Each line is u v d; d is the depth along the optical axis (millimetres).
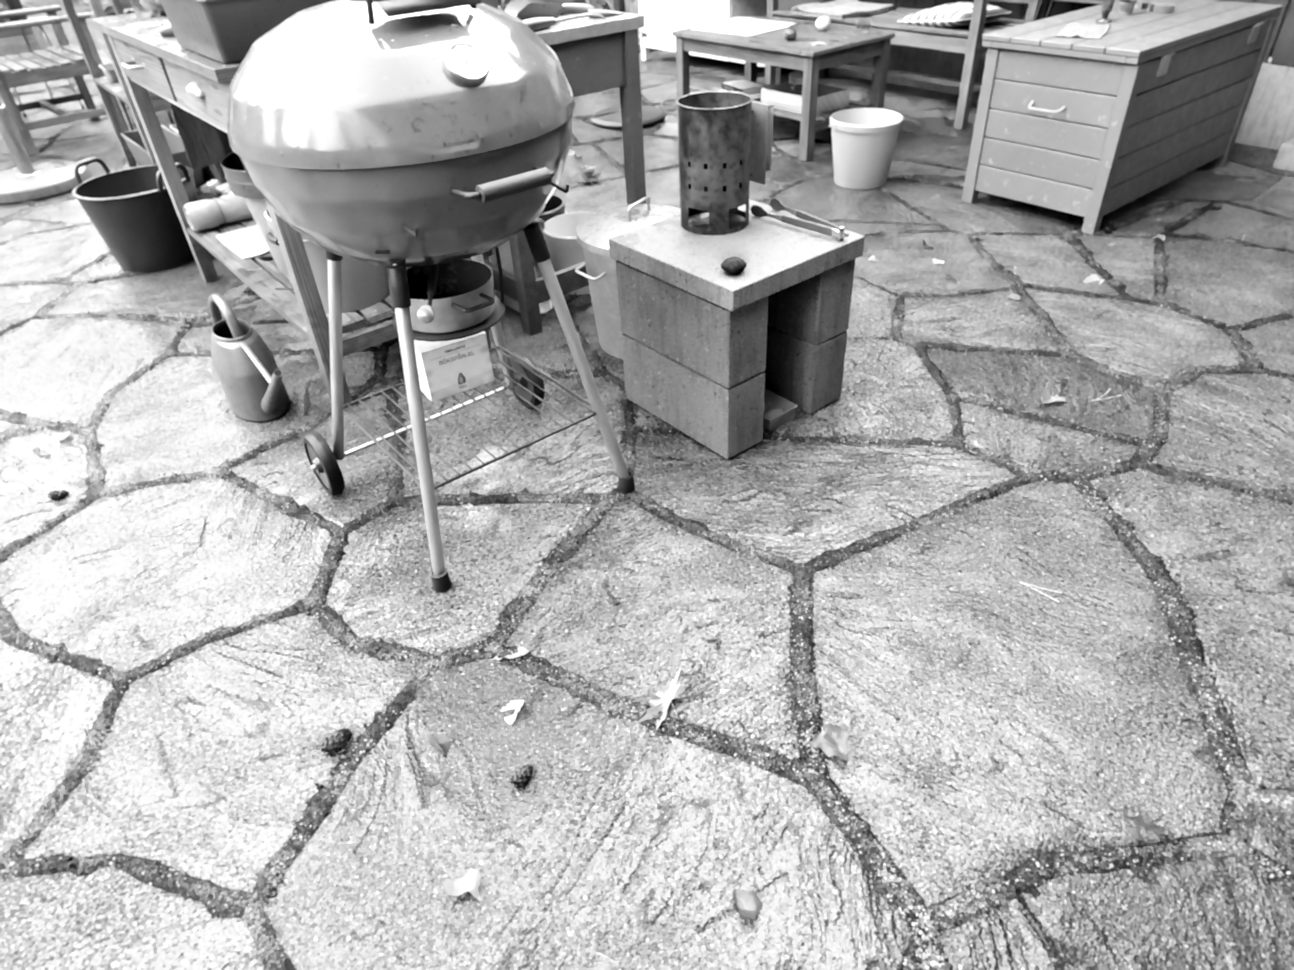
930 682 1415
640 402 2147
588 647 1515
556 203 2924
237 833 1249
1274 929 1073
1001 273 2732
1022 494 1807
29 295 2960
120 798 1305
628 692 1429
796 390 2097
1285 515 1715
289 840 1239
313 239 1376
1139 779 1253
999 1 4314
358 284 2197
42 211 3733
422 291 1699
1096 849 1171
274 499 1908
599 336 2400
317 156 1200
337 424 1836
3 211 3766
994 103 3030
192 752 1367
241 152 1278
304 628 1581
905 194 3389
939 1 4557
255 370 2108
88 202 2900
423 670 1481
